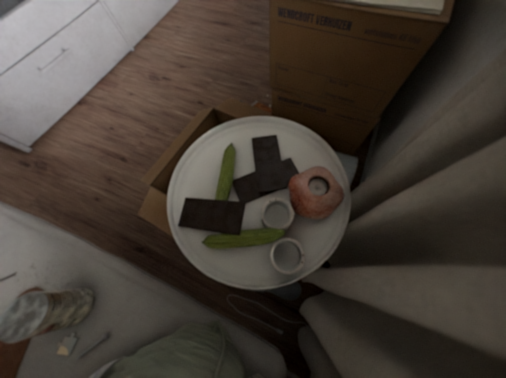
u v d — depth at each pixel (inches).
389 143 33.45
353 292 12.58
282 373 17.31
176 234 18.12
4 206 25.66
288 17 24.32
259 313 32.72
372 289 10.45
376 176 17.56
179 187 20.54
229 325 19.24
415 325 12.67
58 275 20.78
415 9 20.00
